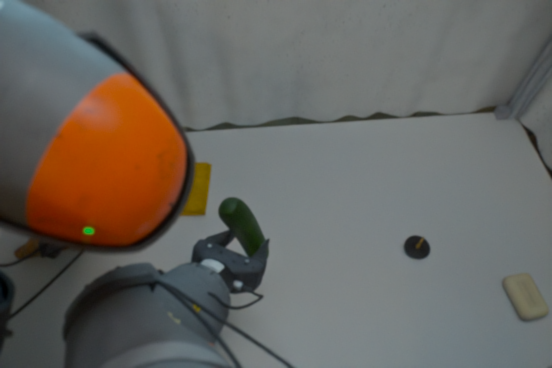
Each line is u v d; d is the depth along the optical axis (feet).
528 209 3.079
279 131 3.488
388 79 3.301
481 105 3.602
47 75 0.769
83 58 0.833
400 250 2.891
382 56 3.048
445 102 3.510
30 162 0.752
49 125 0.756
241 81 3.122
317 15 2.735
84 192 0.799
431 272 2.802
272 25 2.777
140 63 2.904
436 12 2.765
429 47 2.993
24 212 0.802
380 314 2.644
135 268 1.389
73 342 1.092
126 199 0.851
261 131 3.487
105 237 0.889
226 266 1.886
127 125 0.838
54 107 0.762
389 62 3.144
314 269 2.810
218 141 3.425
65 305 2.664
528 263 2.842
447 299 2.700
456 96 3.433
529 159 3.337
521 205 3.098
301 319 2.624
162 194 0.926
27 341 2.540
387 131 3.494
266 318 2.626
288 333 2.576
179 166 0.972
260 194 3.140
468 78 3.273
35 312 2.638
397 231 2.973
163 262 2.832
